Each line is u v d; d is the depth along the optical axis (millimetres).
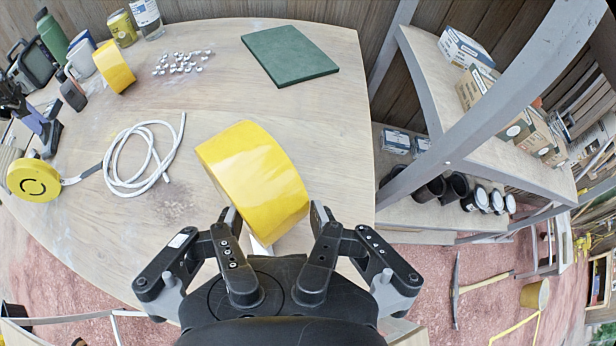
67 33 360
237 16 454
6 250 716
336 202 258
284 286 81
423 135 746
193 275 108
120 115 301
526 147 230
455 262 1017
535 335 638
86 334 713
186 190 254
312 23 425
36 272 773
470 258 1051
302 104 314
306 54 348
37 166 163
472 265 1031
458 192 608
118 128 290
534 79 75
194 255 116
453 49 283
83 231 219
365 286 220
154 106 308
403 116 731
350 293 77
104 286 194
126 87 315
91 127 291
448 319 899
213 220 243
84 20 347
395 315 81
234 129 160
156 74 338
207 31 403
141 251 220
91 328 745
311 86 331
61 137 282
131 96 319
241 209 135
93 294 849
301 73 325
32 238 881
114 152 272
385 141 660
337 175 272
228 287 70
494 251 1061
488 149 230
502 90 117
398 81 584
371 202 260
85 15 330
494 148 233
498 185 683
